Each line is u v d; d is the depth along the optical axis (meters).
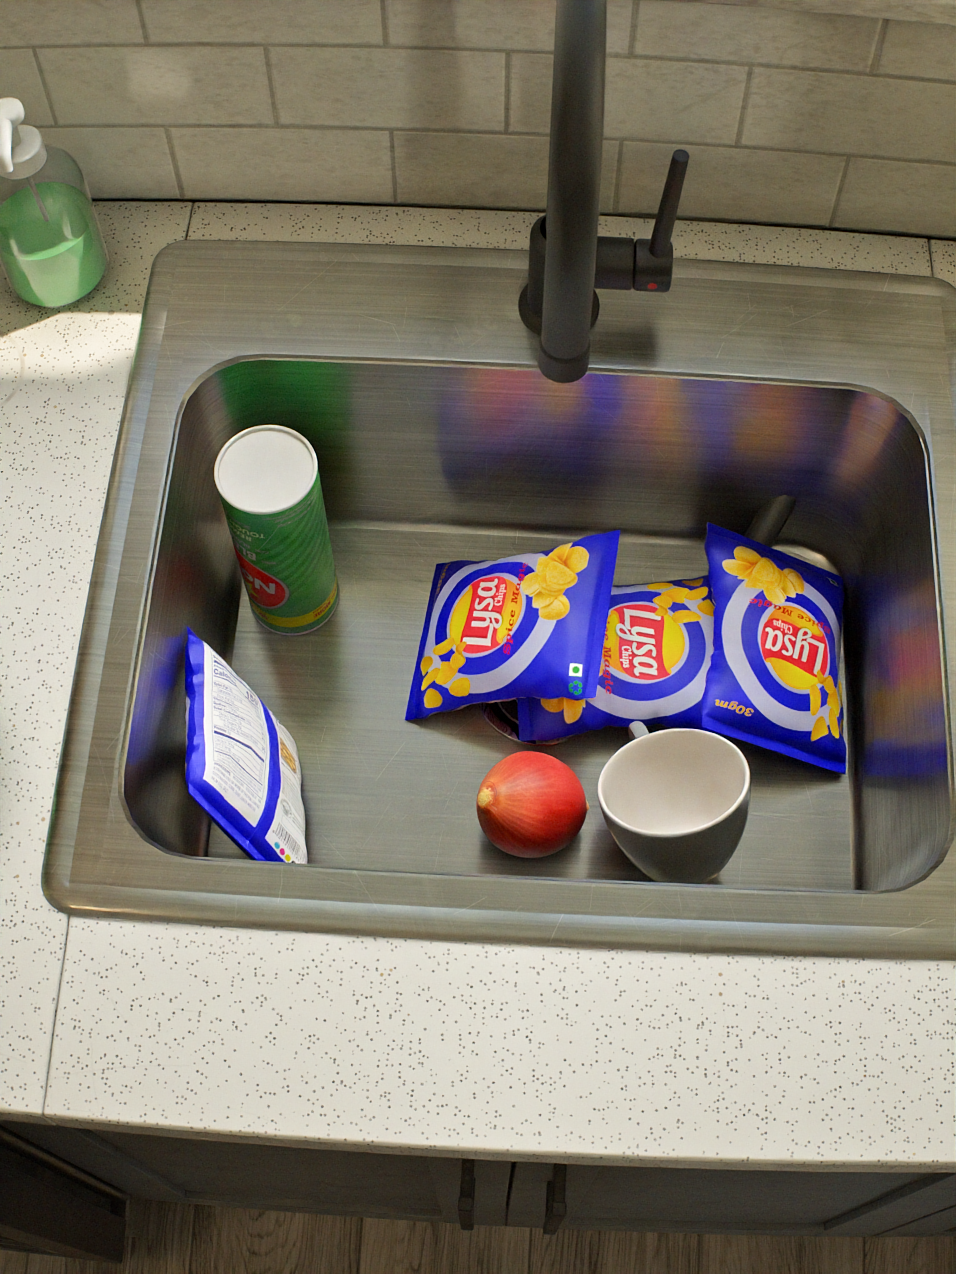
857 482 1.110
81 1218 1.385
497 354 1.042
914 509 1.028
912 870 0.963
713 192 1.068
